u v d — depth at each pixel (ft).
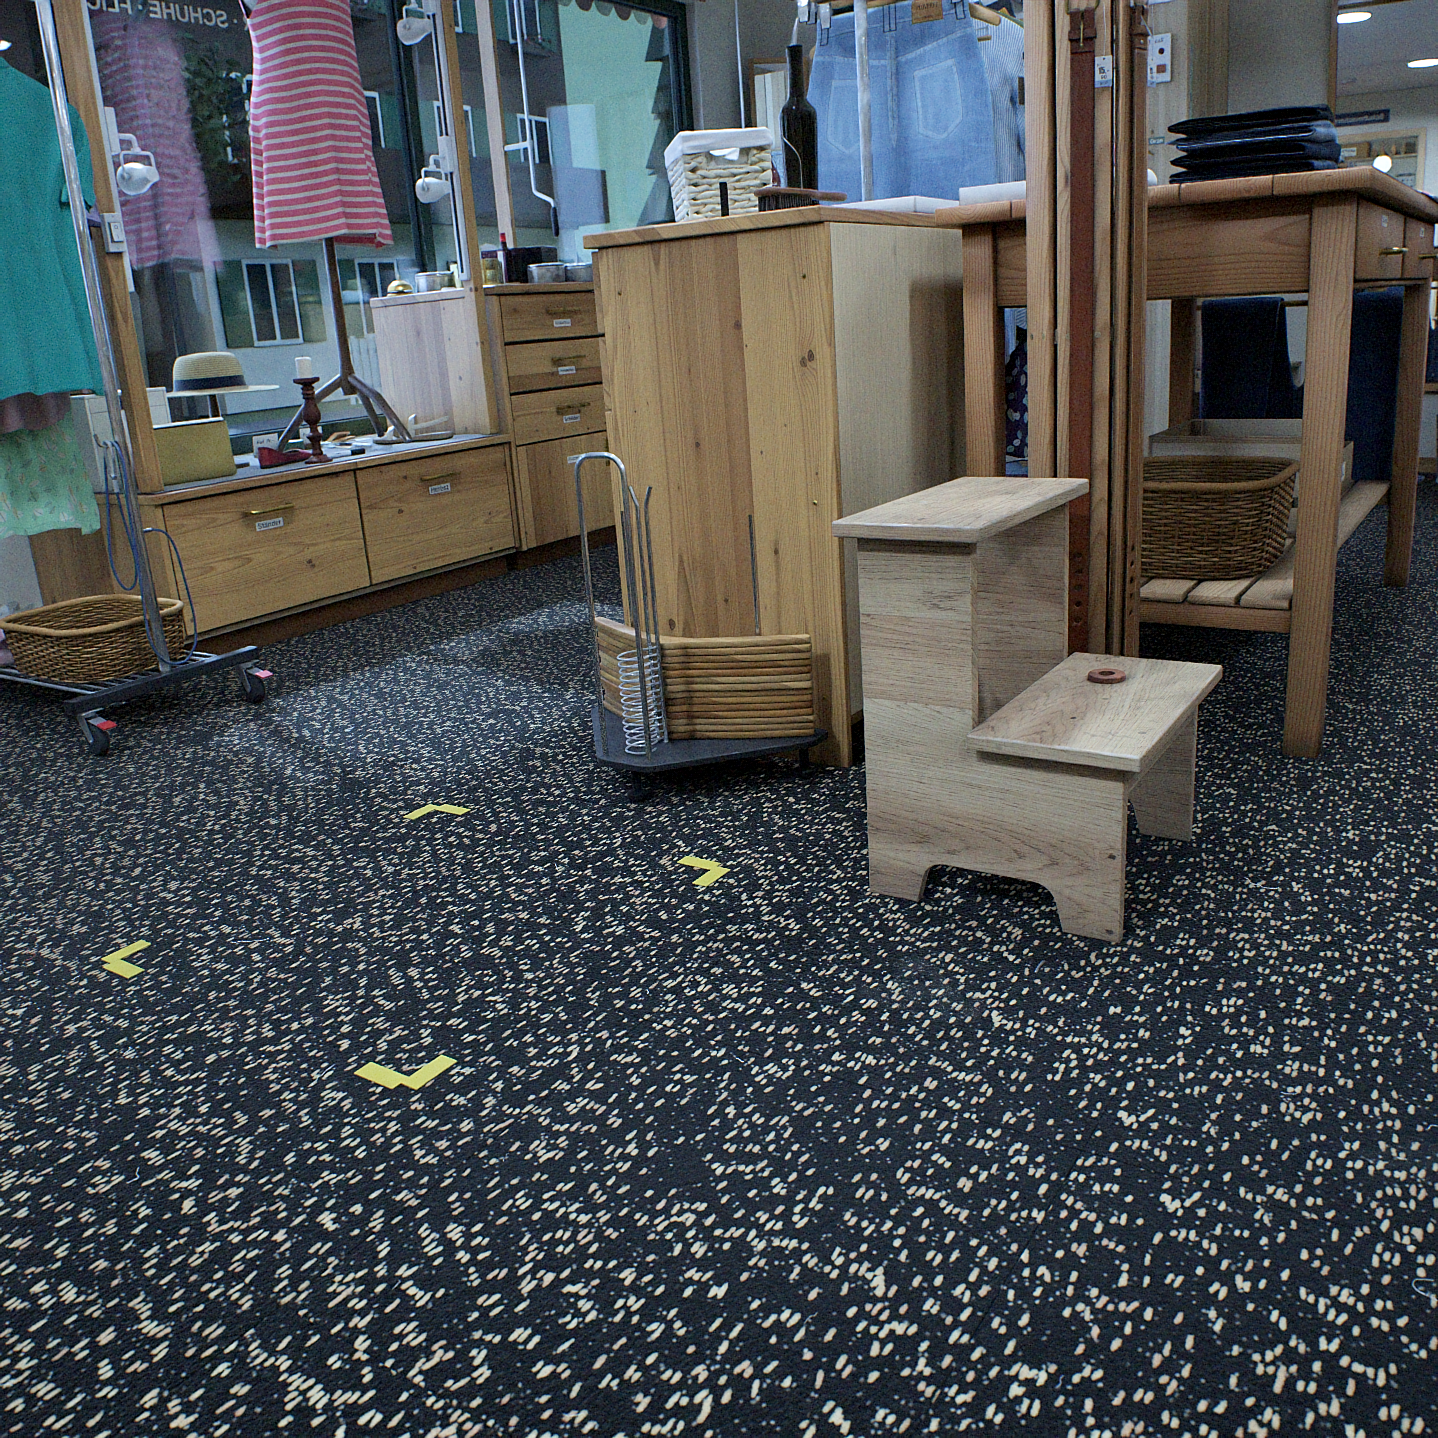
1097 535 6.013
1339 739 6.847
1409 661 8.142
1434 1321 2.949
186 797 7.249
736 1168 3.737
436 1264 3.418
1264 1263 3.192
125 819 6.964
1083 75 5.397
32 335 8.542
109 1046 4.629
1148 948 4.817
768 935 5.150
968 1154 3.720
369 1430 2.883
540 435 13.304
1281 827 5.794
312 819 6.772
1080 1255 3.280
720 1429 2.832
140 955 5.338
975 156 8.240
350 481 11.279
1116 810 4.718
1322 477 6.176
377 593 11.900
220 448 10.529
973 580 4.795
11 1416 2.958
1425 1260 3.144
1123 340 5.759
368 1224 3.594
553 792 6.922
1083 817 4.802
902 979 4.734
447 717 8.433
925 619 4.937
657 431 7.029
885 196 8.693
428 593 12.445
